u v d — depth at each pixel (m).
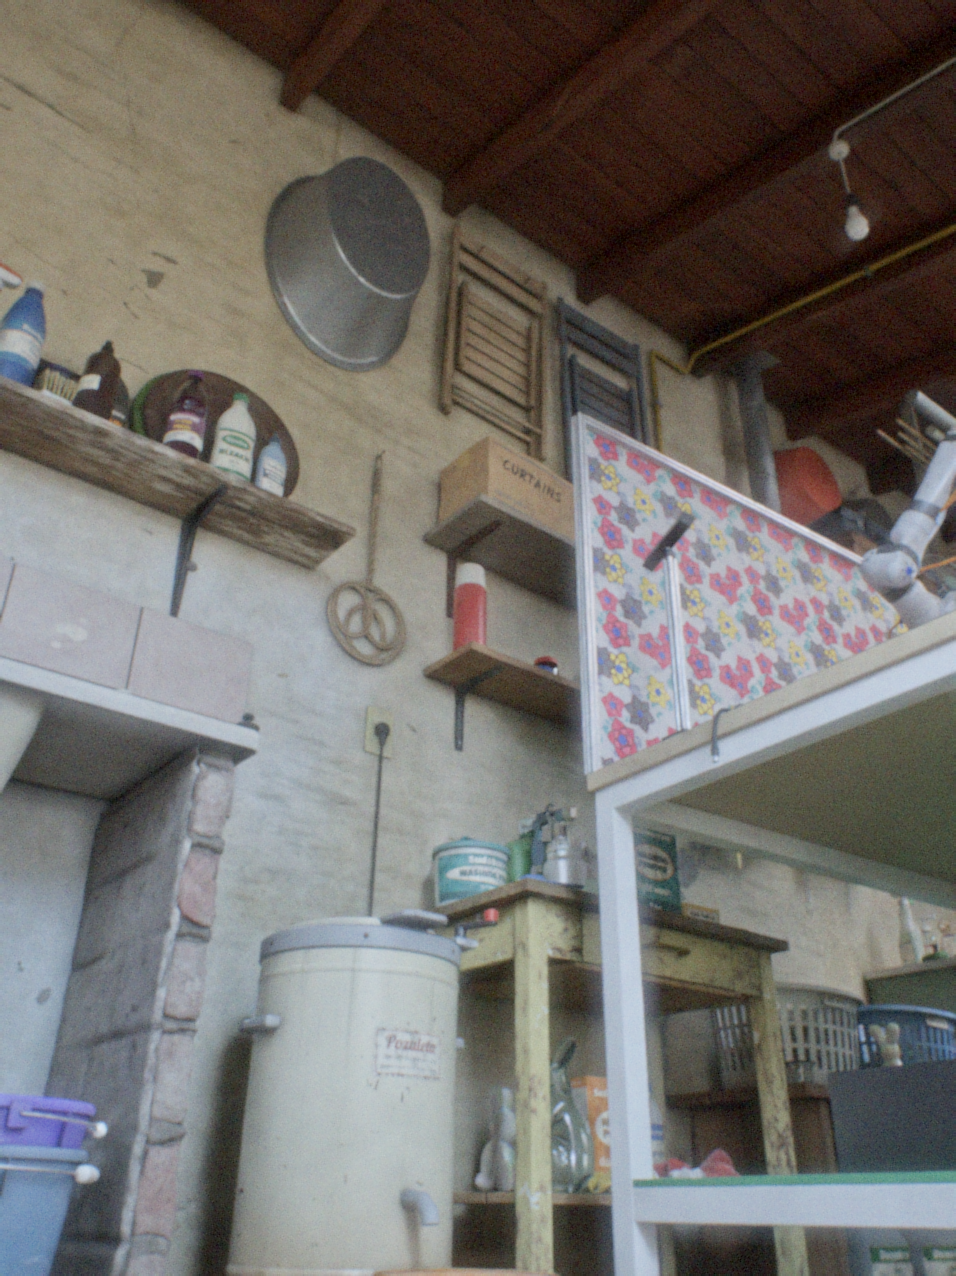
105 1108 1.552
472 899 2.121
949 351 3.946
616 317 3.951
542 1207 1.788
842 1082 1.560
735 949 2.361
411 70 3.140
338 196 2.826
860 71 2.908
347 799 2.380
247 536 2.432
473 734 2.699
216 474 2.236
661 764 1.818
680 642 1.918
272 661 2.391
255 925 2.126
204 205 2.798
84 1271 1.435
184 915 1.589
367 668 2.559
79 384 2.123
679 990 2.244
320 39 2.998
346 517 2.701
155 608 2.252
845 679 1.533
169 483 2.258
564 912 2.077
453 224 3.440
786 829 2.122
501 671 2.632
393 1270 1.485
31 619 2.057
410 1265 1.528
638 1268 1.551
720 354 4.035
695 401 4.094
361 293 2.782
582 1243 2.334
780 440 4.433
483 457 2.796
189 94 2.923
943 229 3.352
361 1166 1.553
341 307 2.805
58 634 2.080
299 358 2.809
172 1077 1.491
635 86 3.070
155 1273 1.383
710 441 4.051
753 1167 2.452
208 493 2.288
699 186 3.399
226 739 1.701
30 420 2.083
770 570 2.611
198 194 2.799
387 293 2.806
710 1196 1.478
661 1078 2.557
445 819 2.537
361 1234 1.513
